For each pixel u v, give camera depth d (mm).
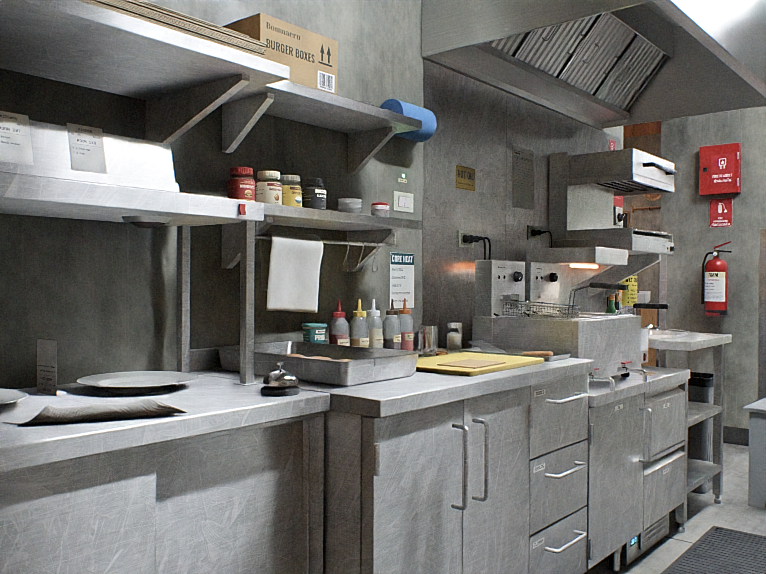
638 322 2875
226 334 2131
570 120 3859
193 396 1577
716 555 2954
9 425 1249
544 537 2177
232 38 1592
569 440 2301
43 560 1164
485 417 1914
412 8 2800
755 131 4950
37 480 1156
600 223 3900
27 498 1144
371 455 1572
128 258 1886
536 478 2135
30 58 1559
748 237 4979
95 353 1819
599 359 2590
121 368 1874
